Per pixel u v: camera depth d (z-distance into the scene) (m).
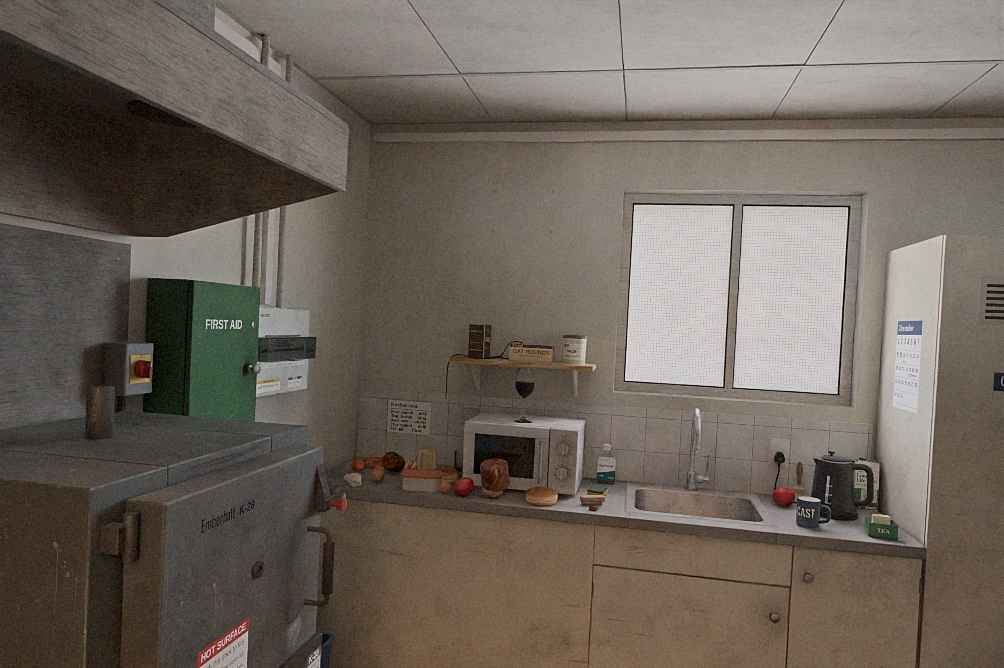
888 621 2.336
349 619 2.726
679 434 3.014
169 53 1.030
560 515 2.529
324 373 2.944
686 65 2.389
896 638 2.331
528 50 2.321
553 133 3.095
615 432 3.069
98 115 1.613
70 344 1.609
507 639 2.600
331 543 1.484
